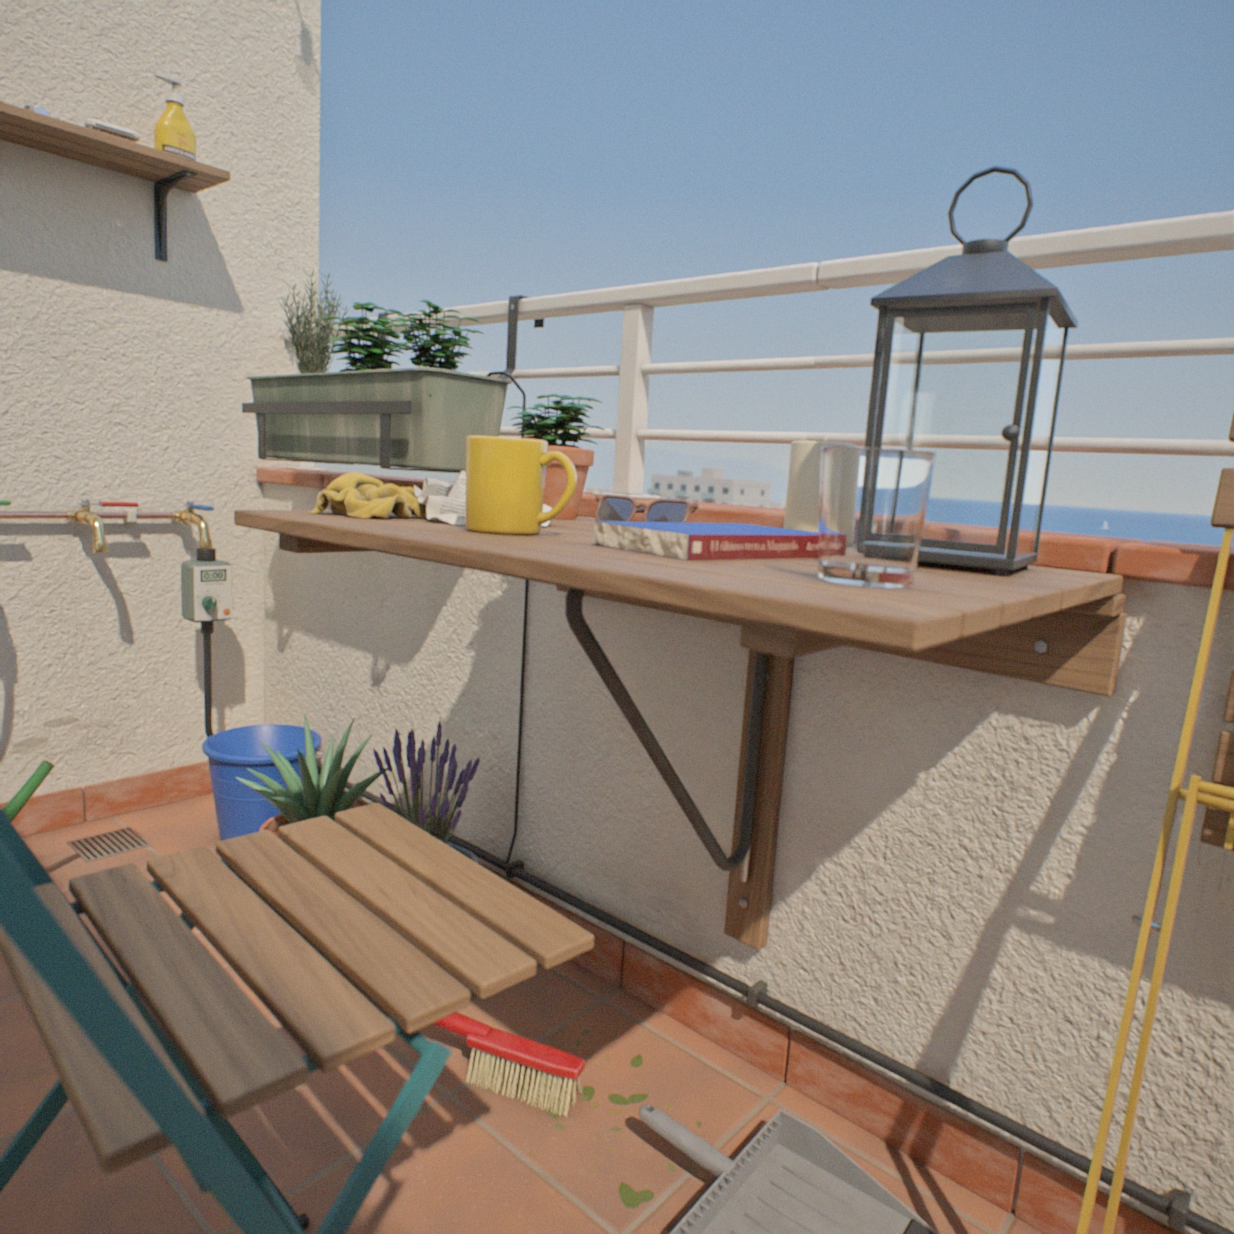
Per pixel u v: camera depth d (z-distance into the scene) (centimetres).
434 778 167.7
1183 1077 87.1
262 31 188.6
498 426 139.6
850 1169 100.9
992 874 98.1
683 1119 110.3
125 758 189.9
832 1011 113.2
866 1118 110.1
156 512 184.9
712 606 54.8
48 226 164.8
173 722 196.5
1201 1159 86.6
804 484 93.8
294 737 191.8
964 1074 102.1
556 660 142.6
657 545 73.7
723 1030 124.3
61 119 163.8
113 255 173.7
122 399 178.8
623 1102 112.5
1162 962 75.4
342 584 184.3
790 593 53.9
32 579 171.5
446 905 67.6
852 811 109.1
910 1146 106.4
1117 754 88.8
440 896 68.9
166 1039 77.8
